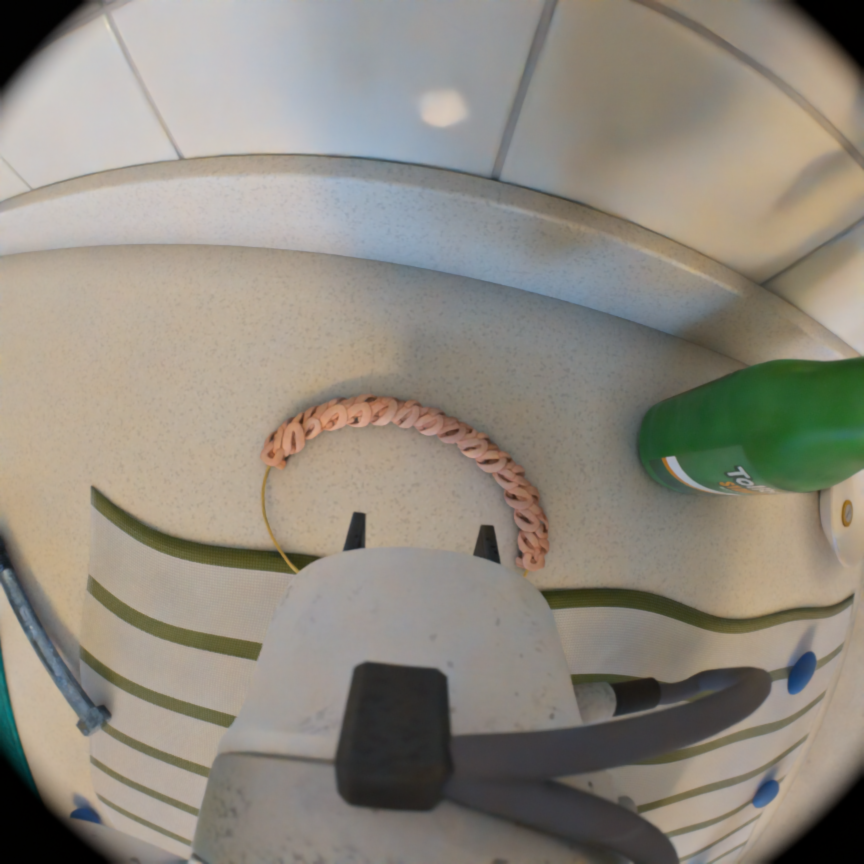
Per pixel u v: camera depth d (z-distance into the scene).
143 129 0.103
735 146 0.082
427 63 0.086
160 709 0.132
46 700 0.115
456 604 0.071
